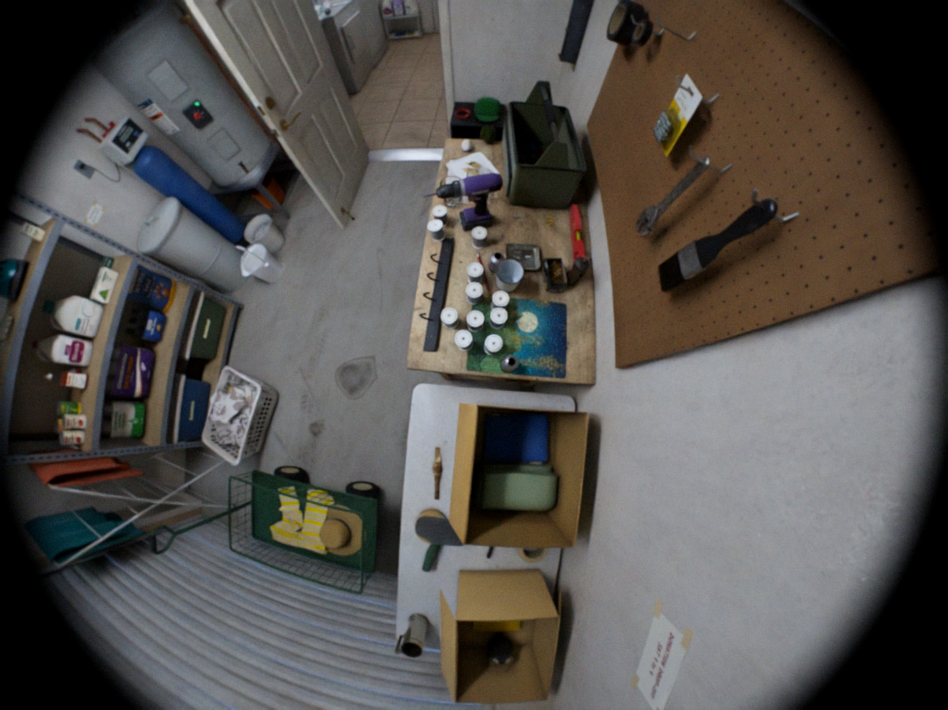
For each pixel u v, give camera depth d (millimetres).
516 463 867
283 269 1843
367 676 695
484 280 865
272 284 1821
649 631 330
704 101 265
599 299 820
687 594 288
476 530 681
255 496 1280
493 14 885
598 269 833
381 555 1467
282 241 1854
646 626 344
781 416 220
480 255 882
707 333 343
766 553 192
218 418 1289
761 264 239
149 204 1080
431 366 814
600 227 813
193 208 1299
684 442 395
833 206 134
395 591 1299
